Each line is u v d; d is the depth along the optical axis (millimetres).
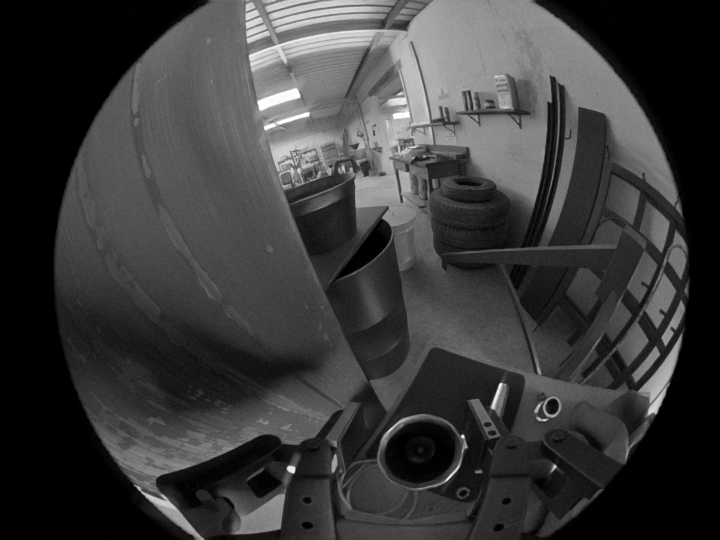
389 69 2334
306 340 104
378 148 5077
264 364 81
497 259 934
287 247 78
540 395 294
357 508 208
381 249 1074
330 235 667
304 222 599
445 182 1610
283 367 93
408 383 448
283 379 94
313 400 126
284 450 51
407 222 1583
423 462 185
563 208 805
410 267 1929
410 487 97
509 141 1207
